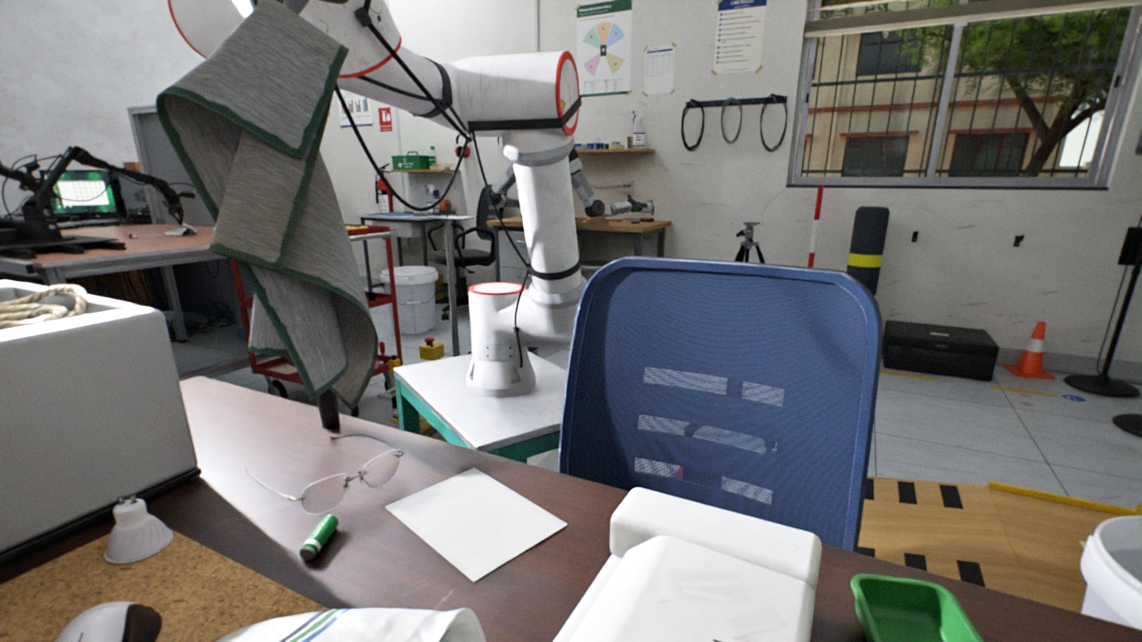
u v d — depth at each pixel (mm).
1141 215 2730
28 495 484
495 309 1079
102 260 2106
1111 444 2304
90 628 362
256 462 652
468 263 4197
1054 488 1979
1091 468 2115
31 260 2003
